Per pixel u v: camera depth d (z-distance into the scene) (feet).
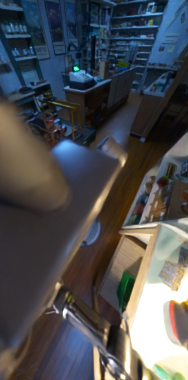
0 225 0.358
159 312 1.187
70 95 5.863
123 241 3.500
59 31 7.326
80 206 0.392
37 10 5.866
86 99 6.691
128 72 8.673
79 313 0.861
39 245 0.322
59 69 8.845
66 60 8.896
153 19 9.316
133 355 0.689
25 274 0.282
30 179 0.181
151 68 11.058
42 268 0.289
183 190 2.170
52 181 0.235
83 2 7.269
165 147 7.159
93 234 3.433
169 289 1.297
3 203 0.405
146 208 2.806
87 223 0.367
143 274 1.457
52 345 2.627
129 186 5.401
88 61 10.486
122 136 7.964
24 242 0.327
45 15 6.272
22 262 0.298
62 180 0.299
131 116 9.909
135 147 7.184
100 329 0.766
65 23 7.368
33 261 0.299
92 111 6.925
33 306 0.247
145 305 1.224
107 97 7.714
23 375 2.372
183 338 1.019
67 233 0.341
